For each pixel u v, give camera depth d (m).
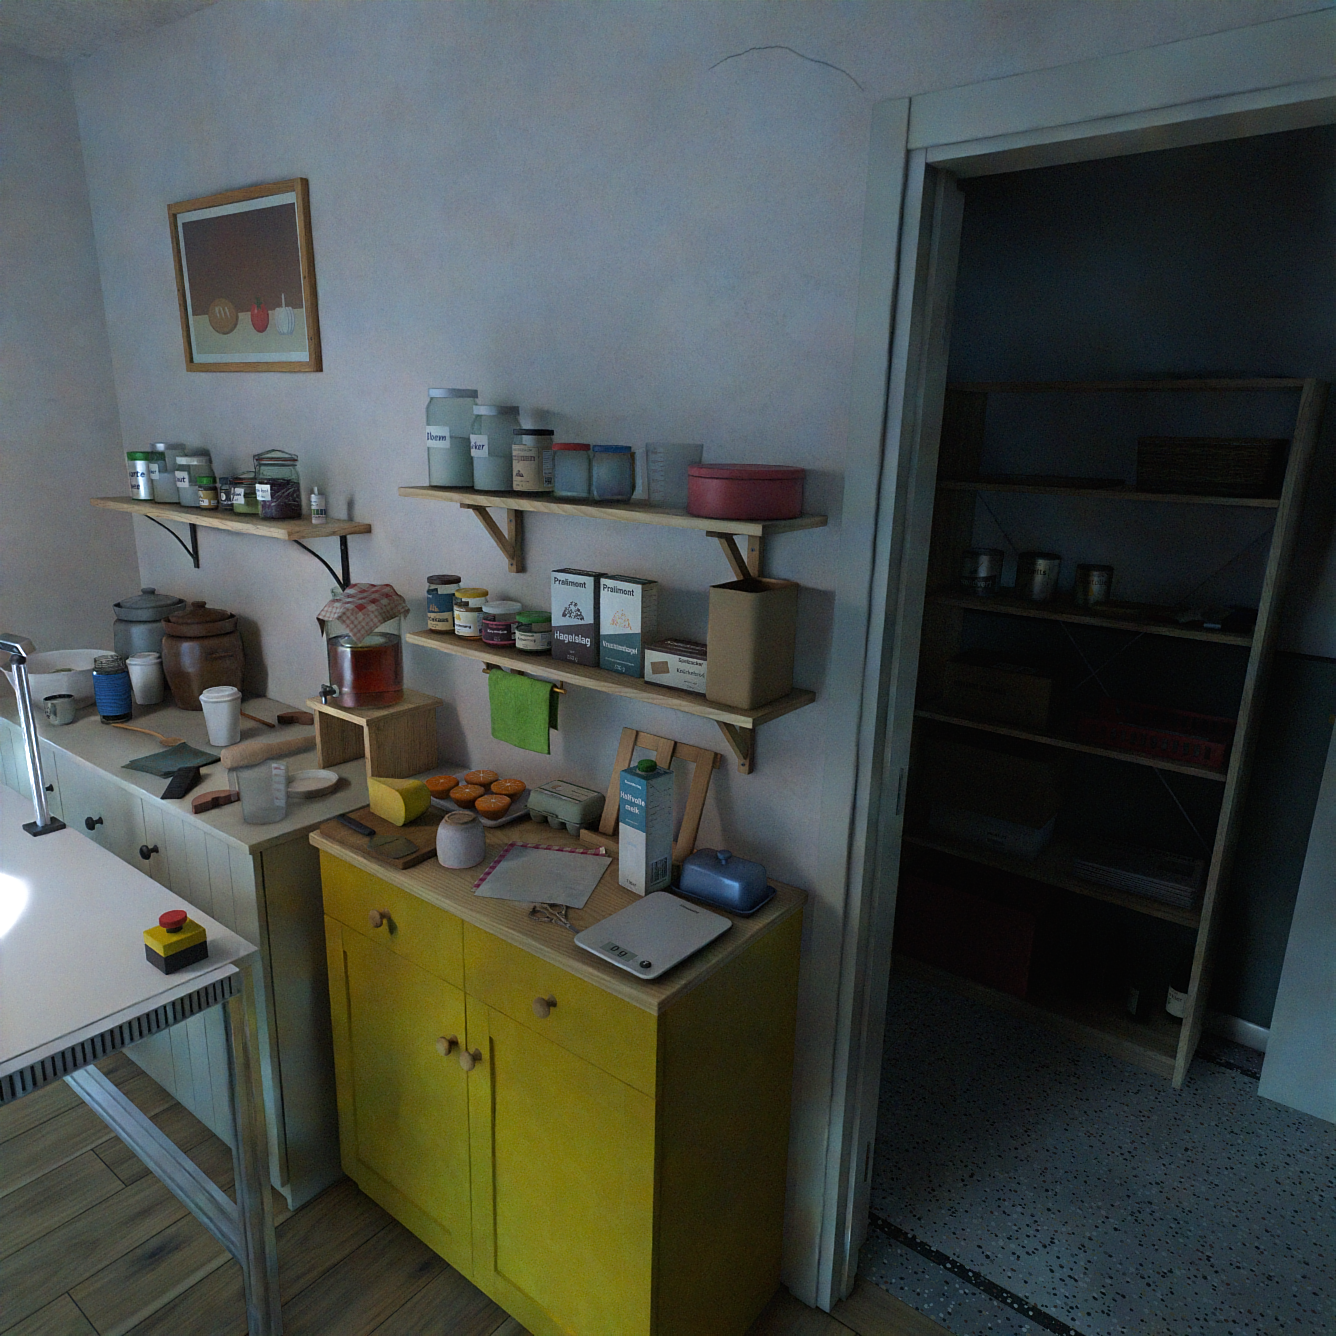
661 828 1.674
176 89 2.471
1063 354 2.701
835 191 1.452
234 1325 1.857
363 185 2.106
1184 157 2.448
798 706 1.592
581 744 2.024
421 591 2.260
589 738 2.006
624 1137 1.520
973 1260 2.028
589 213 1.743
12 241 2.732
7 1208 2.118
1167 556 2.638
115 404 3.005
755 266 1.558
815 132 1.454
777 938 1.672
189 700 2.631
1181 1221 2.146
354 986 1.955
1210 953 2.588
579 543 1.916
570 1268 1.675
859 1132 1.828
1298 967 2.429
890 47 1.364
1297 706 2.521
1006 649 2.958
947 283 1.538
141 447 2.970
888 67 1.371
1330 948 2.380
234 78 2.314
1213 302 2.466
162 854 2.133
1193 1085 2.579
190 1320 1.867
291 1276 1.958
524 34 1.757
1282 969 2.451
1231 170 2.395
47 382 2.854
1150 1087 2.565
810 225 1.486
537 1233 1.717
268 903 1.920
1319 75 1.080
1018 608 2.571
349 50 2.050
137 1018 1.442
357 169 2.108
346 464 2.344
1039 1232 2.102
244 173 2.365
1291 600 2.484
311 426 2.403
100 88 2.694
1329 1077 2.440
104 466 3.010
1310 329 2.357
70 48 2.638
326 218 2.207
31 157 2.735
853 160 1.426
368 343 2.202
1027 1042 2.730
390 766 2.161
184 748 2.318
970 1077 2.578
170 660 2.600
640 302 1.711
